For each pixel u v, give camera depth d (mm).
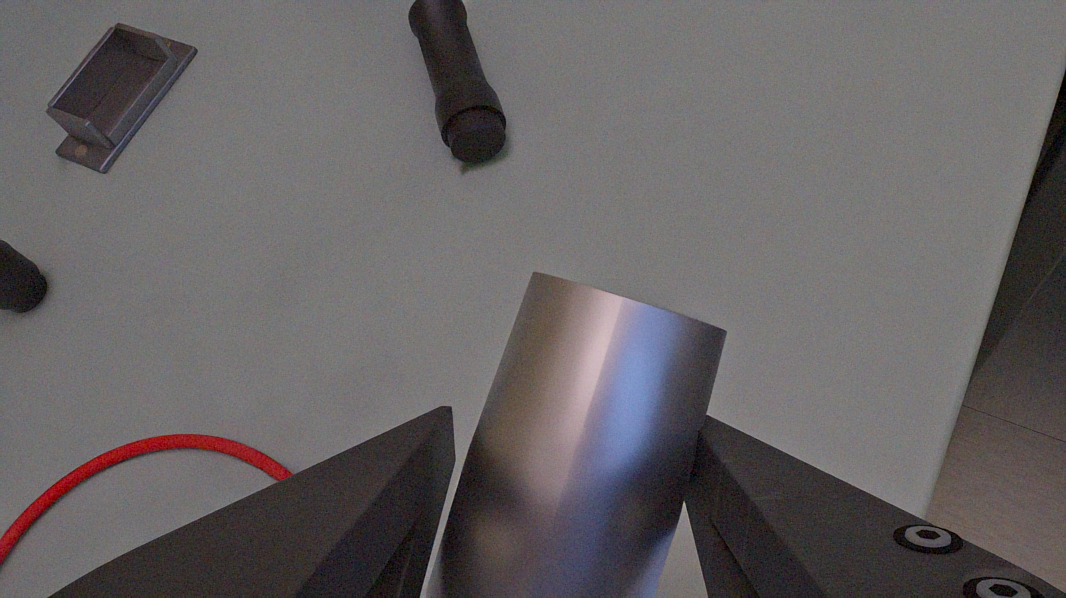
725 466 101
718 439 110
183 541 80
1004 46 306
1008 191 281
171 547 79
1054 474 1078
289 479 96
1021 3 313
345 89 352
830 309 274
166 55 365
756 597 102
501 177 319
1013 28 309
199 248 329
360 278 310
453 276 304
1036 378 1133
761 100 314
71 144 360
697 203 299
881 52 314
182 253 329
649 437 107
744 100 315
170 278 325
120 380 309
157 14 393
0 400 314
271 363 301
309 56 363
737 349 273
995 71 302
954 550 77
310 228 324
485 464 112
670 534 114
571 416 107
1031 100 294
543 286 113
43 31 402
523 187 315
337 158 336
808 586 75
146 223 339
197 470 288
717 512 106
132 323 319
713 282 285
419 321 298
